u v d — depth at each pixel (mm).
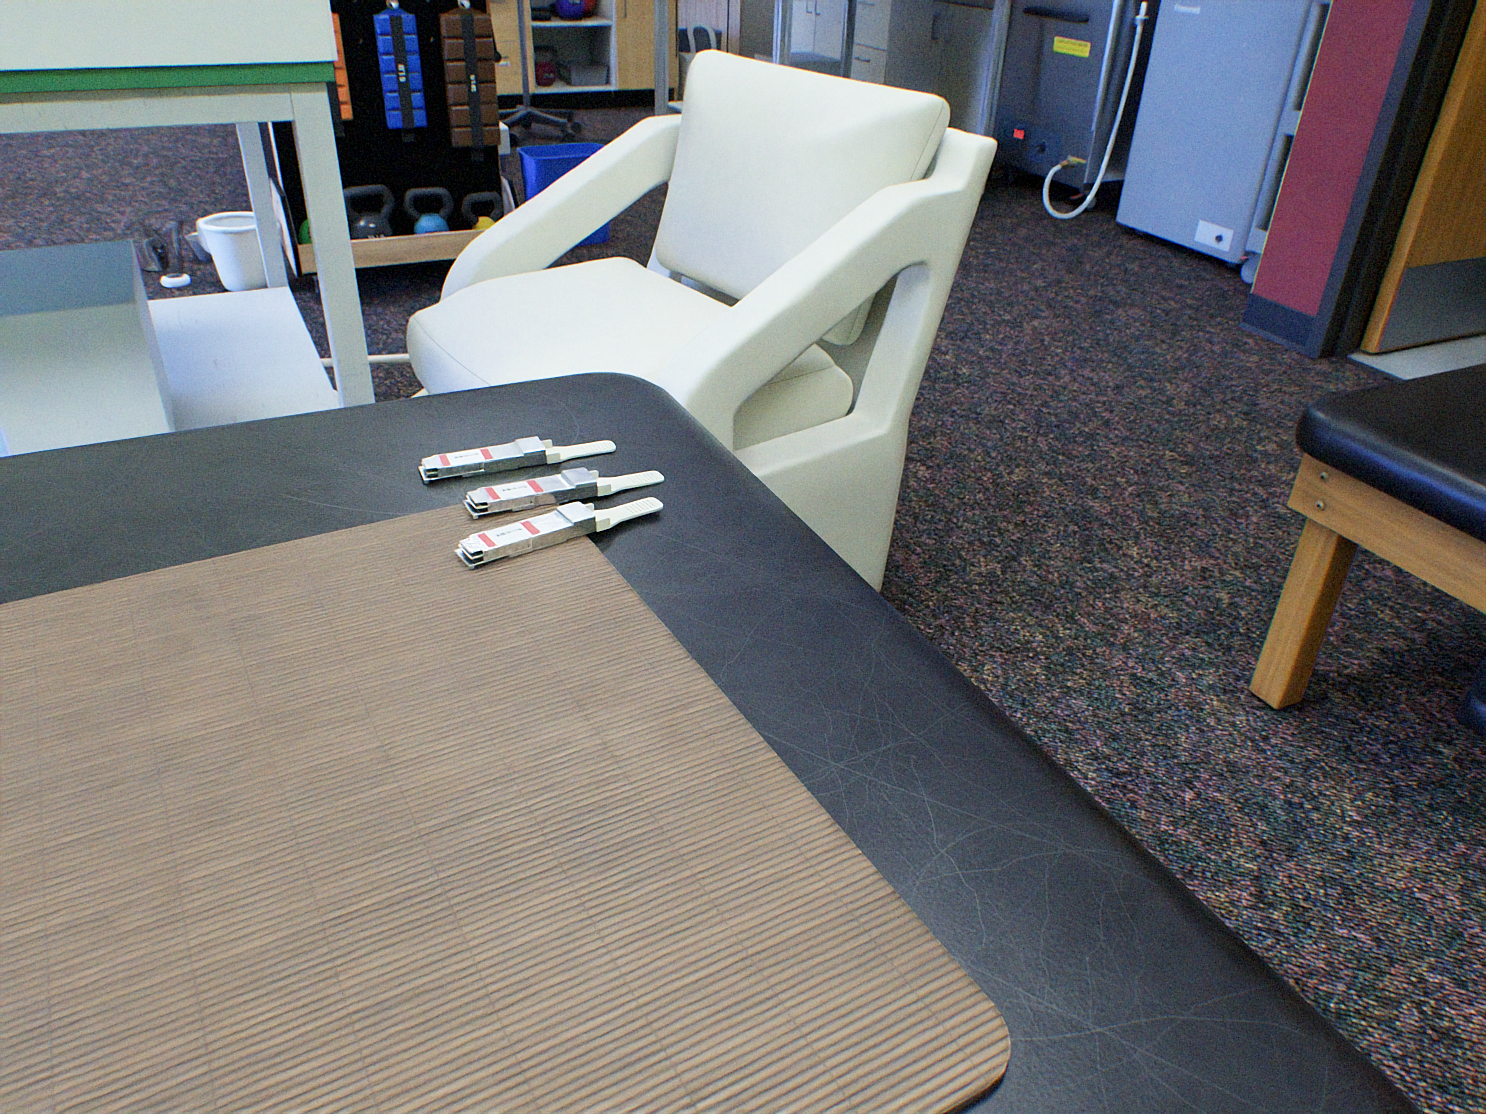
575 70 5873
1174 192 3826
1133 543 2124
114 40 1183
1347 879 1404
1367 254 2894
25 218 3829
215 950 352
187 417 1935
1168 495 2301
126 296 1631
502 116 5236
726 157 1739
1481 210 2945
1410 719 1687
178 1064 318
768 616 531
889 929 367
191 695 460
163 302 2443
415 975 346
